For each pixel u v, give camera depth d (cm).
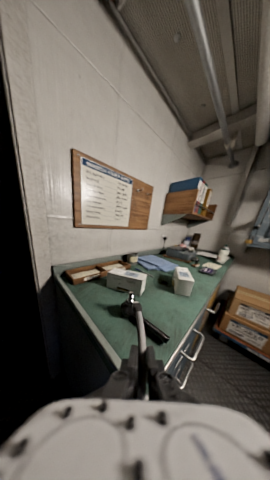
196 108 74.0
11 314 112.8
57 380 69.0
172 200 90.7
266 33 35.7
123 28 44.7
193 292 47.5
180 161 95.2
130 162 63.7
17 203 273.8
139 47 50.4
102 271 59.6
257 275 110.2
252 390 70.8
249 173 104.1
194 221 136.9
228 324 93.6
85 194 51.1
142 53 51.9
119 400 5.5
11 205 268.2
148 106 61.4
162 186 88.7
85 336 30.9
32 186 39.6
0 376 68.9
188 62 53.8
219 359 86.6
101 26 40.4
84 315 29.8
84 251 60.4
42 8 31.5
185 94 66.7
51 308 56.4
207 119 80.8
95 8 38.2
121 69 48.2
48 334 59.2
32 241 44.0
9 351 81.9
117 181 59.8
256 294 97.5
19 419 54.8
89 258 63.6
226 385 72.3
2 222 266.3
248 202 108.3
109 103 48.8
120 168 60.7
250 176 105.3
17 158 36.2
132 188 67.9
